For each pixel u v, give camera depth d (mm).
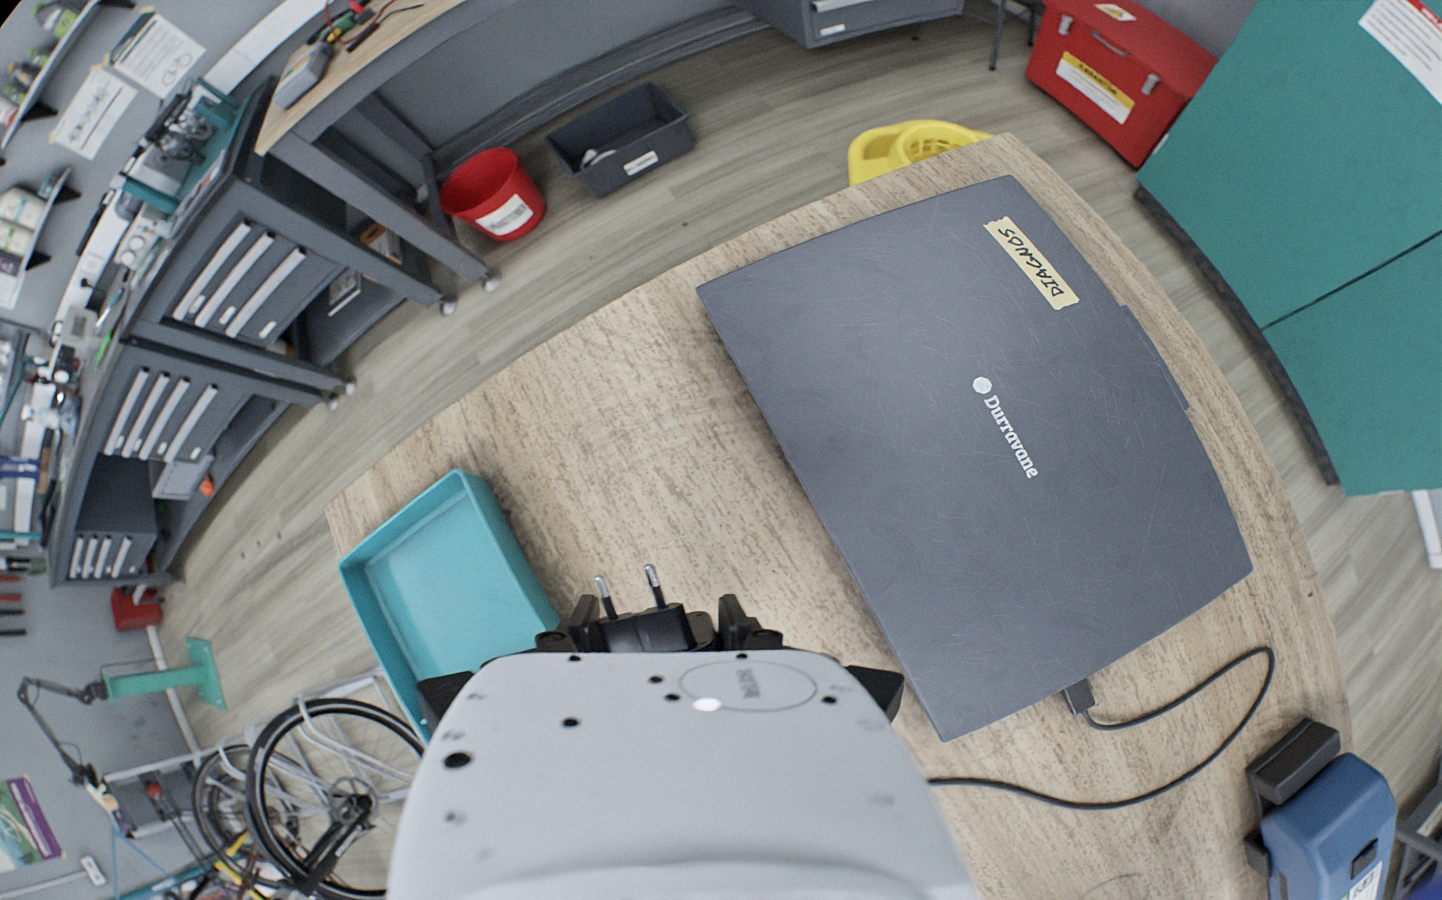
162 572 1382
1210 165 792
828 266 280
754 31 1421
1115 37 816
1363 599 930
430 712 104
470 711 86
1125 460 247
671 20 1245
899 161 781
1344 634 929
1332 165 481
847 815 63
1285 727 226
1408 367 549
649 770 71
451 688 117
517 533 311
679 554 296
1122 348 254
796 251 283
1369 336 628
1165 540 239
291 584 1380
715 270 315
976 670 244
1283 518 249
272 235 740
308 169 637
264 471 1463
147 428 832
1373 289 559
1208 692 243
